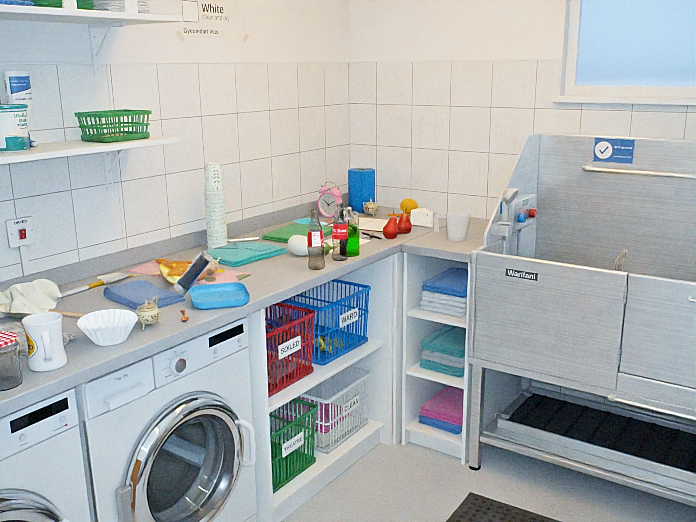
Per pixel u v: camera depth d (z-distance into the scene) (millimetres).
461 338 3014
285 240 2875
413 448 3069
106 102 2410
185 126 2710
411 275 2919
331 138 3485
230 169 2943
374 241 2884
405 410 3050
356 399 2937
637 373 2399
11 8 1801
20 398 1567
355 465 2943
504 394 3205
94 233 2446
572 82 2990
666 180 2788
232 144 2931
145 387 1911
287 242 2867
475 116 3210
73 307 2128
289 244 2643
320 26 3297
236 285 2270
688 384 2312
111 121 2366
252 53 2956
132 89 2488
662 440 2750
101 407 1833
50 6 1964
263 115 3059
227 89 2863
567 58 2979
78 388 1796
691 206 2758
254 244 2760
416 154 3424
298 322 2533
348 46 3497
